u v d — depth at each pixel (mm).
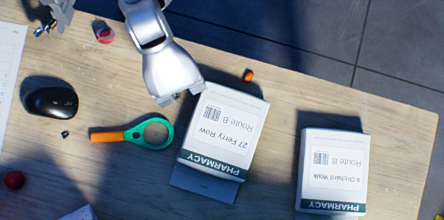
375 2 2183
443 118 2165
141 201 1127
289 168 1171
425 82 2172
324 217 1160
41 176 1108
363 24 2166
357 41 2155
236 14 2108
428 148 1214
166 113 1153
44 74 1131
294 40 2124
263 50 2105
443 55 2195
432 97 2169
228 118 1124
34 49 1134
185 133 1128
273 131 1175
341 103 1200
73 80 1137
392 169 1198
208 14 2095
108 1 2055
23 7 1140
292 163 1173
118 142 1134
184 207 1136
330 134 1146
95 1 2049
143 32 899
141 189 1129
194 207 1138
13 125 1112
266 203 1157
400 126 1211
